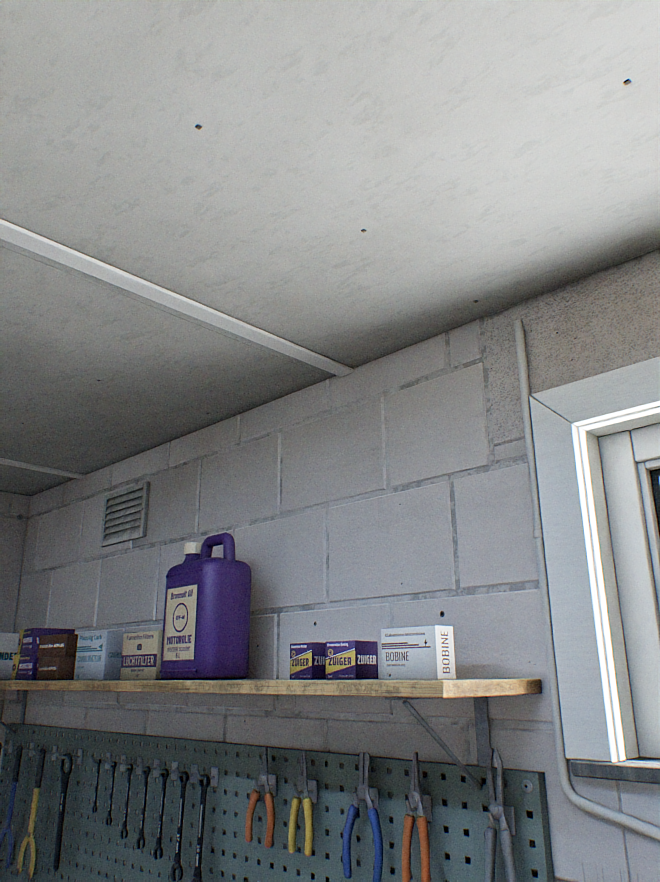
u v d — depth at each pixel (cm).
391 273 118.3
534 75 79.4
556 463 113.9
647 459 112.2
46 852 196.0
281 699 148.4
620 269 115.7
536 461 116.6
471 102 83.1
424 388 139.6
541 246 111.1
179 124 86.1
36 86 80.4
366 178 95.6
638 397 106.9
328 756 133.3
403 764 121.3
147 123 85.9
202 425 189.0
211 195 98.8
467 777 112.5
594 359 115.4
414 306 128.9
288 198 99.5
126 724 186.4
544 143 89.6
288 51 76.1
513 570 117.3
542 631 111.4
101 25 72.9
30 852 202.0
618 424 112.9
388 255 113.2
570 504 110.7
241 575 148.4
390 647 112.4
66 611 223.6
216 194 98.6
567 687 104.7
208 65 77.8
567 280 120.8
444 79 79.8
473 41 75.1
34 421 185.2
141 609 193.4
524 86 80.8
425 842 111.2
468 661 119.4
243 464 175.6
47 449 208.0
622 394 108.7
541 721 108.9
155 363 151.4
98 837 180.1
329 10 71.4
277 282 120.8
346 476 149.4
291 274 118.4
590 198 100.0
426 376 140.7
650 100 82.9
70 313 130.4
